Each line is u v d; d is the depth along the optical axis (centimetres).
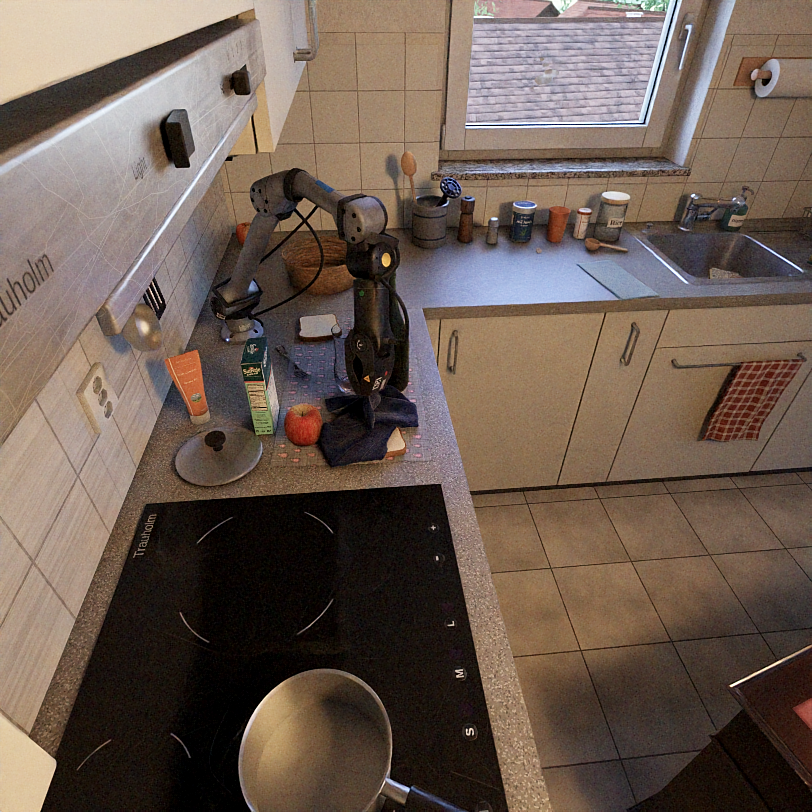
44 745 63.2
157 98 21.9
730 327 165.6
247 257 114.6
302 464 99.8
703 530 202.0
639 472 205.7
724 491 217.5
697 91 181.3
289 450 102.7
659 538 198.9
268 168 177.6
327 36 156.7
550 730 147.6
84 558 78.7
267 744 62.6
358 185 183.9
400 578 80.7
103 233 16.5
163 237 21.7
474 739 63.6
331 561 82.9
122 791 59.3
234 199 182.8
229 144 35.1
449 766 61.5
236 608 76.6
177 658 70.9
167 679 68.8
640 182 193.7
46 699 67.2
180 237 131.4
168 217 22.7
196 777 60.4
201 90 28.8
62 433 74.7
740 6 162.7
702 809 100.4
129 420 96.6
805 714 80.4
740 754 87.0
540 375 170.2
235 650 71.8
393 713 65.9
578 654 164.3
